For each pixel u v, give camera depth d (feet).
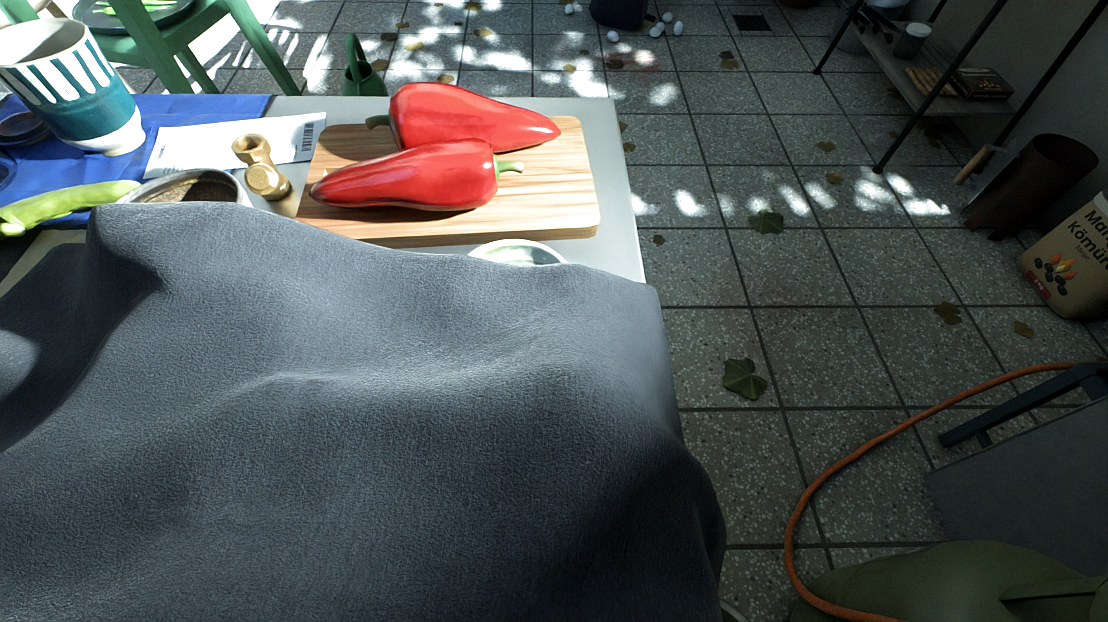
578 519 0.758
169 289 0.998
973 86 4.956
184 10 4.284
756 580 3.104
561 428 0.798
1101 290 3.982
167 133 1.611
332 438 0.823
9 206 1.306
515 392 0.844
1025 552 1.924
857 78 6.511
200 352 0.949
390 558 0.742
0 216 1.286
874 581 2.185
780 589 3.077
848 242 4.795
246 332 0.974
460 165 1.255
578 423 0.797
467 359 0.995
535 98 1.774
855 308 4.339
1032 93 4.729
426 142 1.307
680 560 0.876
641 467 0.832
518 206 1.377
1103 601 1.409
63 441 0.830
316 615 0.670
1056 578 1.816
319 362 0.963
